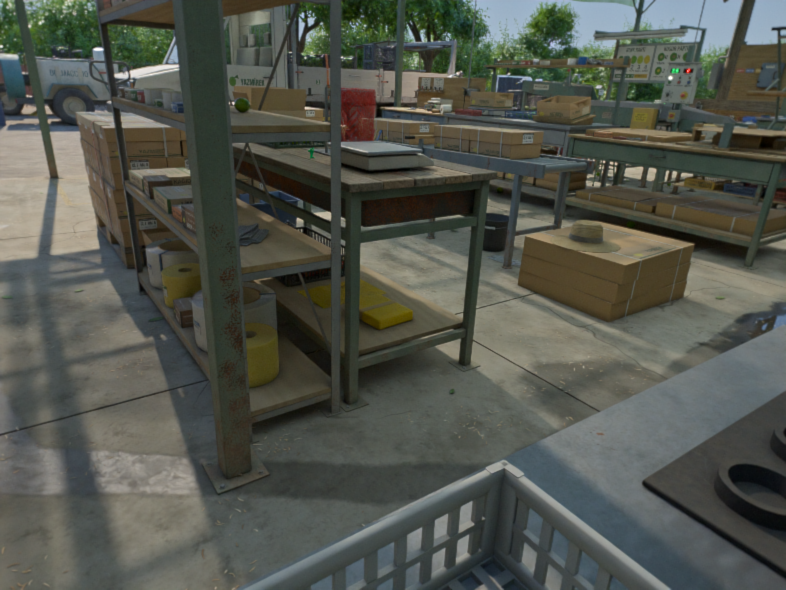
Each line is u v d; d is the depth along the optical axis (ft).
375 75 29.738
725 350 8.519
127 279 10.427
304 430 6.174
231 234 4.547
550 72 66.638
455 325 7.506
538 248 10.294
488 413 6.634
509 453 5.930
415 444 6.012
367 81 29.580
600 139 15.058
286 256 5.579
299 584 0.845
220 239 4.507
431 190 6.335
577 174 17.523
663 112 21.321
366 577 0.940
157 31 74.993
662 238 10.676
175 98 6.154
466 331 7.502
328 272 8.931
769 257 13.495
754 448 1.518
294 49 26.773
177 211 6.697
